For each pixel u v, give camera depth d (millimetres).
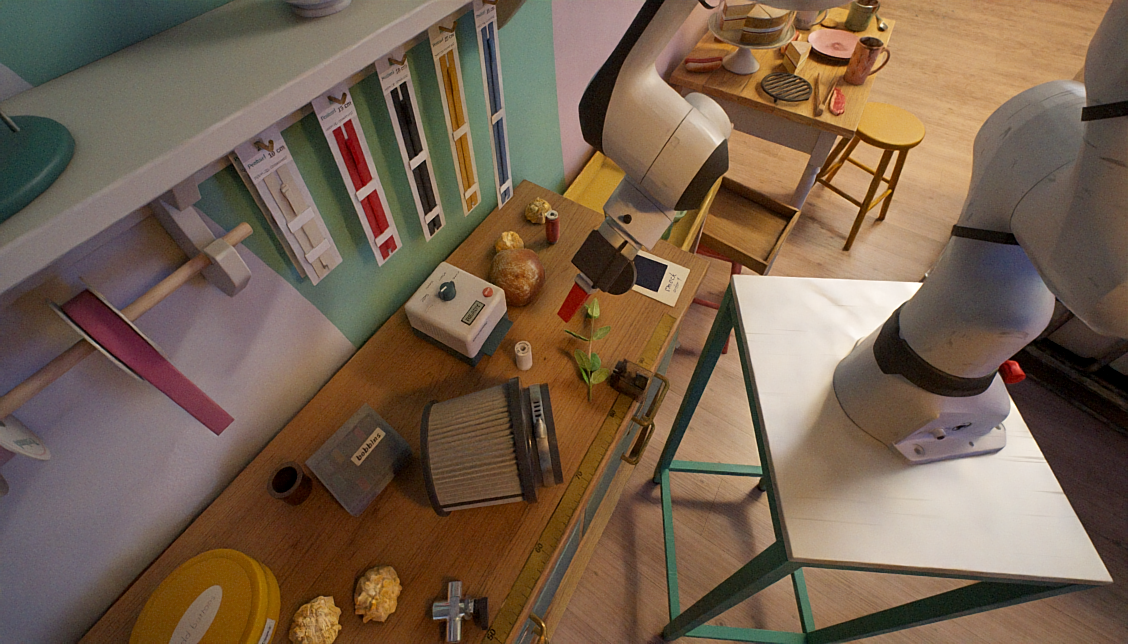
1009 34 3268
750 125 1551
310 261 541
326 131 498
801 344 732
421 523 594
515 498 541
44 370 353
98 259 423
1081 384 1590
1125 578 1341
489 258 859
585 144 1239
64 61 357
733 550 1401
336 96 493
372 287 746
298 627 512
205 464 604
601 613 1314
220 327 549
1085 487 1489
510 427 523
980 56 3096
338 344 729
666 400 1691
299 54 369
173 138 305
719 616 1305
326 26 398
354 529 591
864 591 1334
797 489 604
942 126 2644
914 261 2058
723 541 1416
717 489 1506
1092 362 1638
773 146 2564
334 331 711
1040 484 602
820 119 1384
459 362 731
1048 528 572
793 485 607
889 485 605
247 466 641
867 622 932
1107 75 332
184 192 342
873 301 778
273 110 342
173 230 433
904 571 571
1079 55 3080
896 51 3156
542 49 899
